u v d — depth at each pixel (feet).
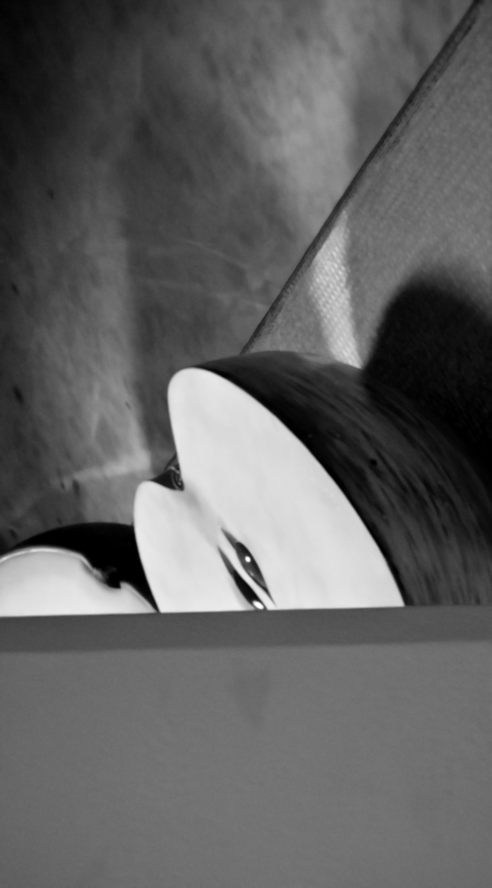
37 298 1.685
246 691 0.362
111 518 1.722
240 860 0.326
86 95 1.518
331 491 1.178
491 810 0.334
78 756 0.349
